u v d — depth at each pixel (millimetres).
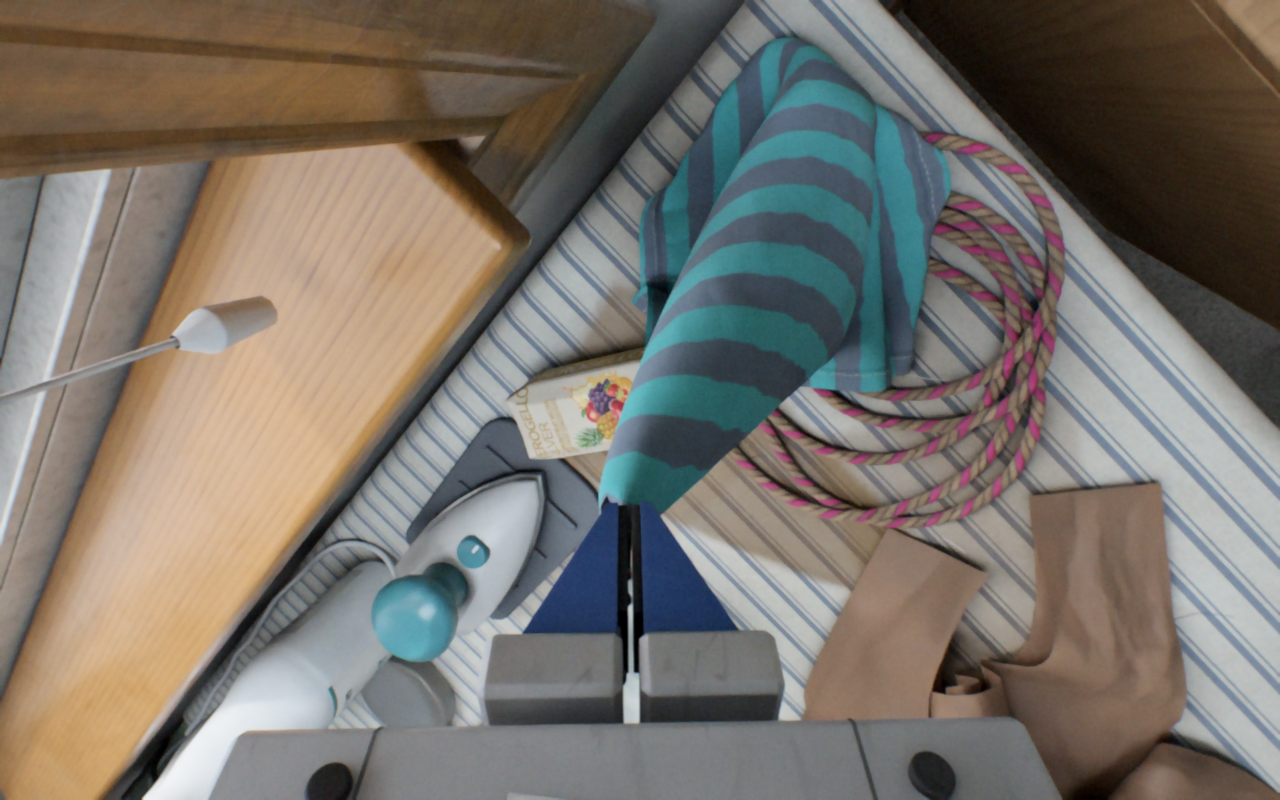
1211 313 1029
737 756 95
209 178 225
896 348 320
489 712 107
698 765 94
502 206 207
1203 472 301
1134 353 292
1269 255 430
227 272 239
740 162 238
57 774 489
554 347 392
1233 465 296
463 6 138
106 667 394
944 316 313
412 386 235
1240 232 444
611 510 145
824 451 352
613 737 97
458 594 419
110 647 382
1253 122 295
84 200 217
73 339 243
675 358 182
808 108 237
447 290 210
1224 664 331
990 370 302
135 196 213
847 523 371
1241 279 546
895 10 970
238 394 262
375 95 149
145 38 92
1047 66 527
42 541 344
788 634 414
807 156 227
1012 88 738
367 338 228
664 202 324
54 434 280
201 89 110
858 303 305
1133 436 305
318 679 430
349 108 148
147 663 374
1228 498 302
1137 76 373
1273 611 314
